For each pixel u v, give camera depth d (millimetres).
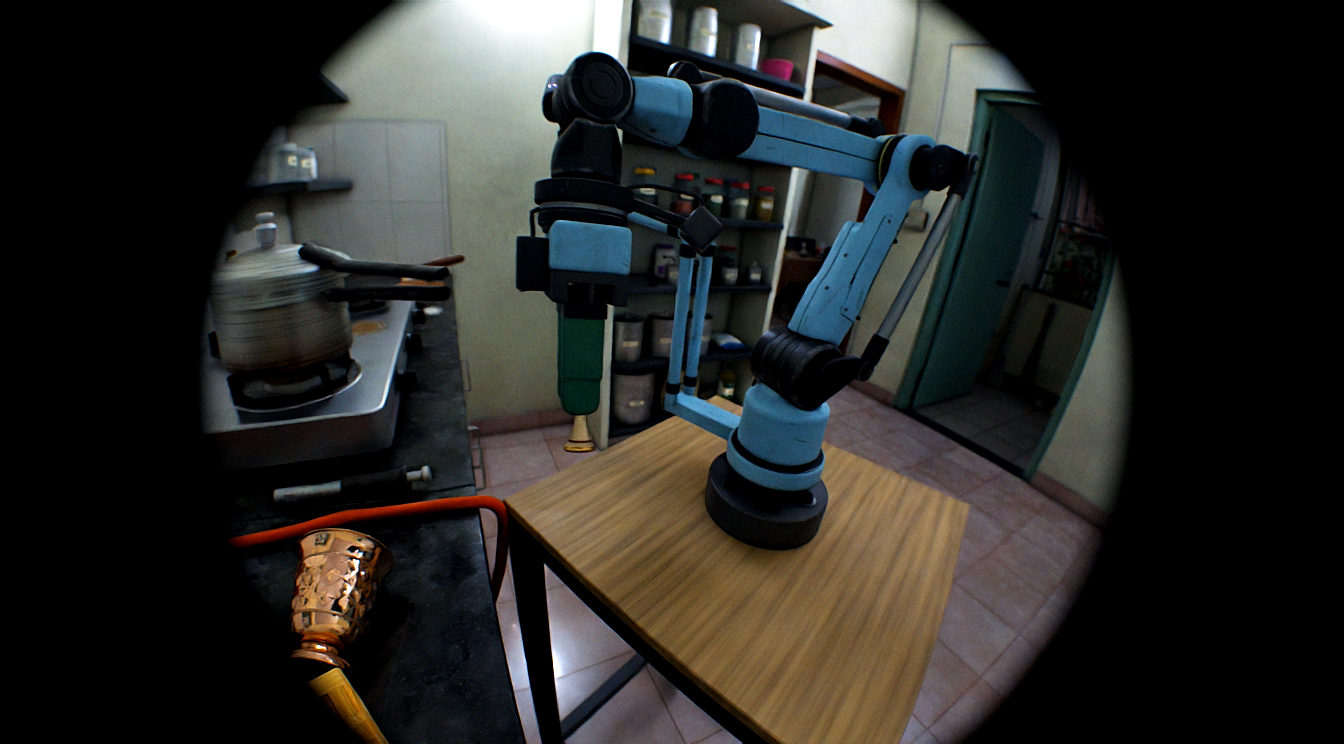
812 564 469
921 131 2441
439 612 358
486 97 1520
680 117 279
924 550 499
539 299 1964
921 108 2406
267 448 458
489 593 385
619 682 944
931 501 595
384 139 1413
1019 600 1372
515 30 1457
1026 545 1660
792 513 482
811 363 424
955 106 2209
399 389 668
